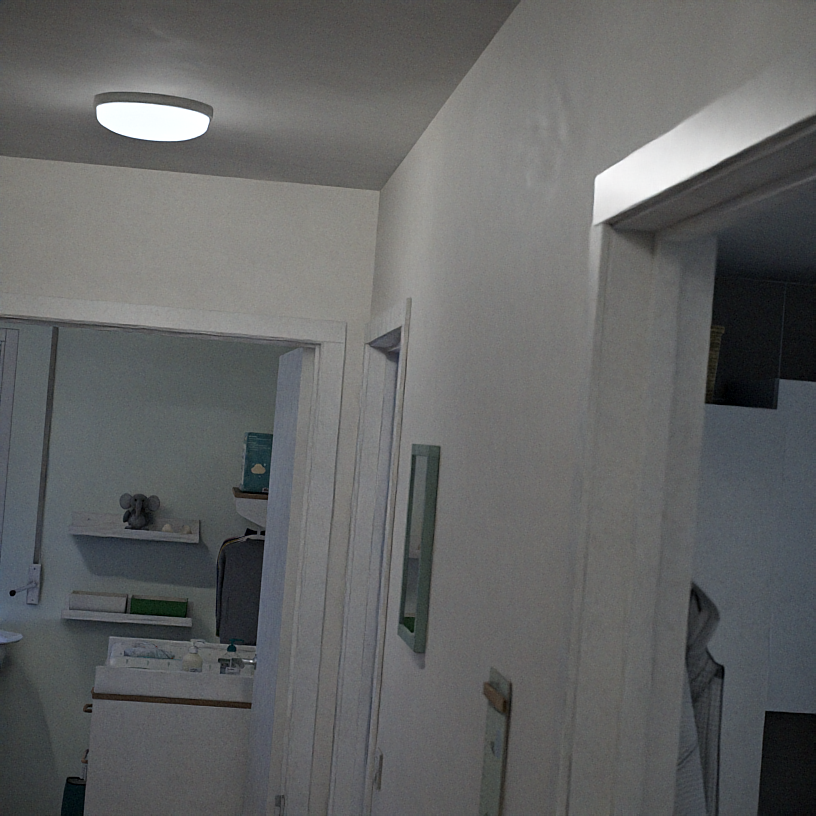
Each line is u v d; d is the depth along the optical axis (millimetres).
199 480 8040
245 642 7485
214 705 6320
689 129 1720
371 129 4226
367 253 5261
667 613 2065
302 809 5218
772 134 1456
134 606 7814
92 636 7988
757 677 3448
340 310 5252
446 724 3076
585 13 2351
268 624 5811
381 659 4157
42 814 7961
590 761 2069
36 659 7963
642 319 2079
